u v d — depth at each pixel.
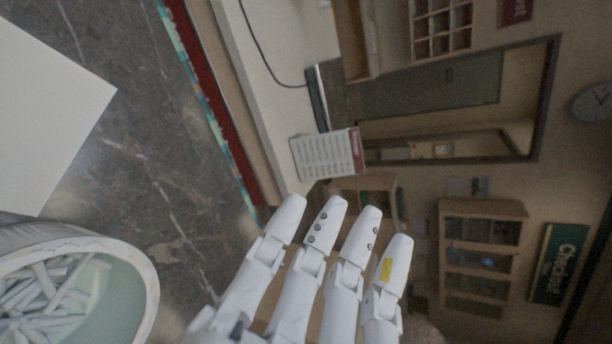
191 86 0.499
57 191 0.315
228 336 0.067
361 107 3.968
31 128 0.281
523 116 3.048
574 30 1.554
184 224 0.478
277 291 1.527
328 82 0.760
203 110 0.525
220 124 0.638
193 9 0.498
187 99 0.491
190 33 0.528
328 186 2.878
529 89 2.886
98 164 0.356
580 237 2.143
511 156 2.132
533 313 2.821
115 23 0.379
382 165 2.725
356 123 4.168
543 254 2.378
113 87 0.357
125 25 0.392
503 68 2.899
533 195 2.175
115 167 0.375
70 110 0.313
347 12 2.098
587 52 1.577
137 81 0.407
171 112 0.459
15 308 0.250
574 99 1.701
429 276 3.288
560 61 1.658
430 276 3.279
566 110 1.775
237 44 0.480
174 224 0.460
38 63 0.287
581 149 1.849
